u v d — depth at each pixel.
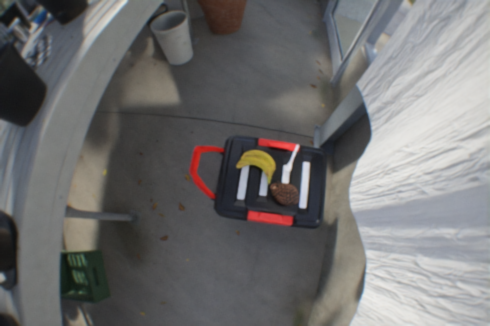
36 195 0.263
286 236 0.995
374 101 0.482
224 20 1.158
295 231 1.001
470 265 0.133
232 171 0.781
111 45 0.391
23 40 0.437
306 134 1.124
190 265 0.959
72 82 0.309
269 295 0.923
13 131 0.323
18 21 0.343
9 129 0.326
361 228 0.423
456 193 0.159
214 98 1.177
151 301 0.903
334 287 0.748
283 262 0.964
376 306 0.316
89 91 0.373
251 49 1.281
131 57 1.289
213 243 0.987
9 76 0.197
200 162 1.083
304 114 1.155
